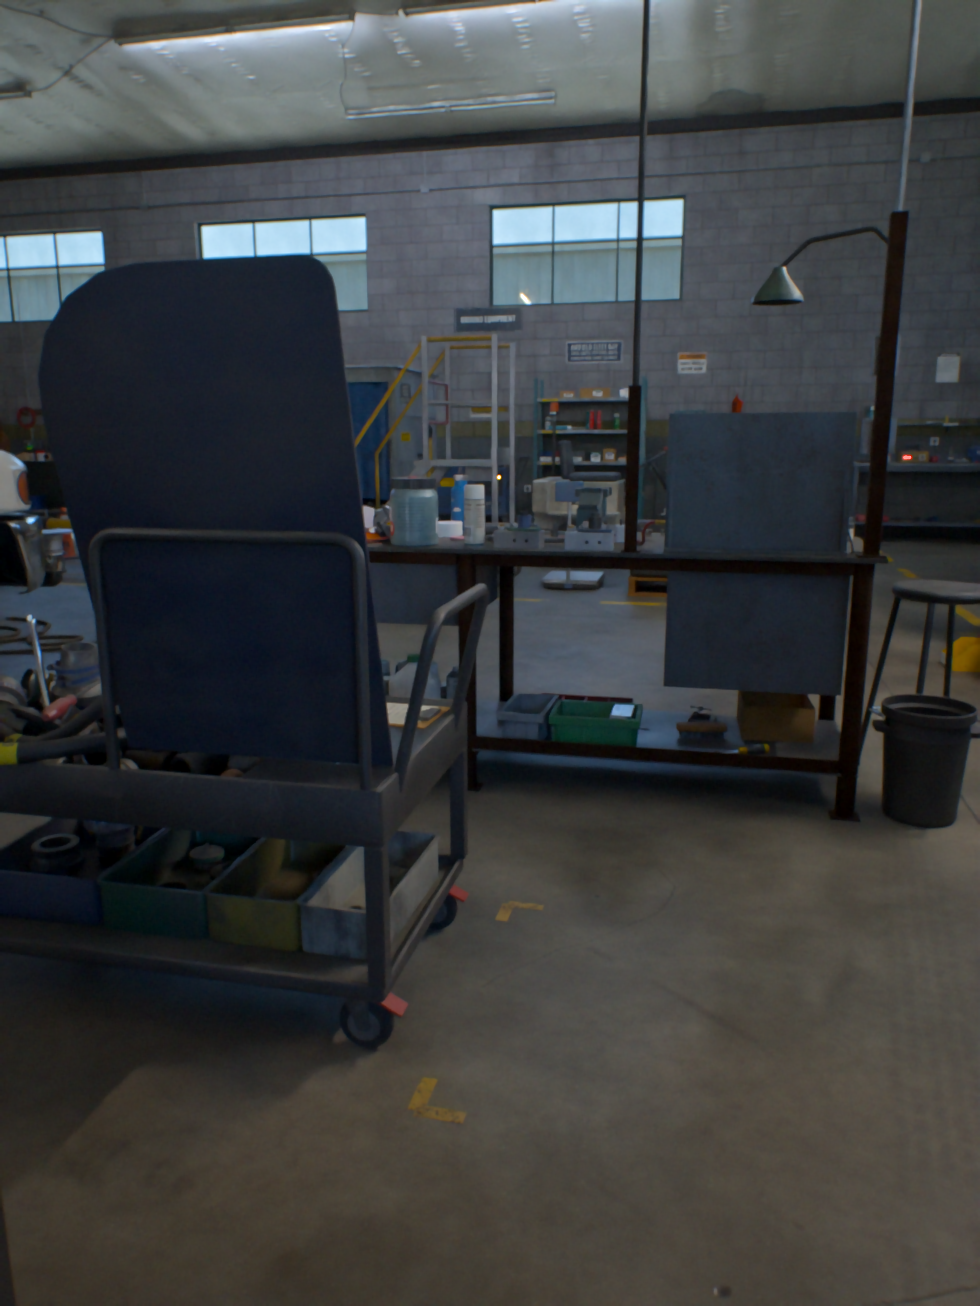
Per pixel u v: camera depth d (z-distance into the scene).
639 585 7.760
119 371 1.582
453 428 12.588
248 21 8.934
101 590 1.736
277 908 1.946
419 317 12.385
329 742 1.825
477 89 10.457
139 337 1.549
